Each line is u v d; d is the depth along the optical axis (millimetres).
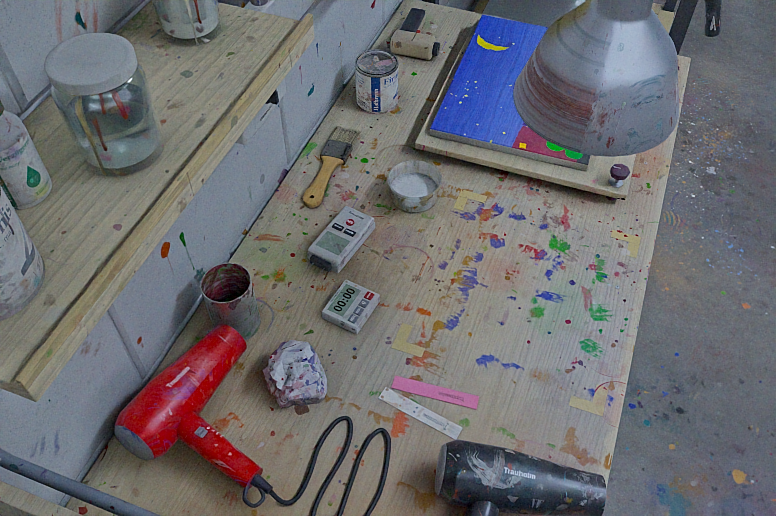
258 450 1035
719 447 1853
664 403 1931
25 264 566
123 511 756
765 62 2877
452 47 1646
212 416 1068
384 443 1042
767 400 1938
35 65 721
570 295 1209
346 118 1490
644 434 1874
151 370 1120
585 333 1162
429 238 1287
